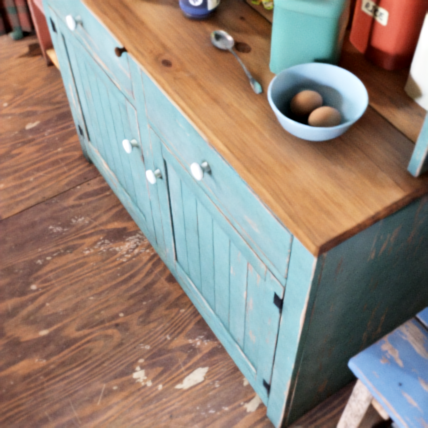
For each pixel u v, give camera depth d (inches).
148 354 64.97
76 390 62.56
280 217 34.72
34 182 80.16
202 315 65.40
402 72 41.35
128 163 64.42
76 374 63.63
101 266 71.94
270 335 48.41
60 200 78.24
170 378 63.29
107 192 79.02
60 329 66.87
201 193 47.45
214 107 39.31
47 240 74.34
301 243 33.86
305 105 37.07
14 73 94.03
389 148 36.93
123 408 61.37
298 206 34.19
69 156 83.04
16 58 96.31
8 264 72.20
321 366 52.04
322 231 33.10
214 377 63.33
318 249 32.70
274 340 48.11
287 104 38.38
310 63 38.10
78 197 78.53
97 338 66.17
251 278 47.07
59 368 64.06
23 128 86.48
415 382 38.38
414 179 35.38
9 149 83.93
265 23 44.92
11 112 88.56
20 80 92.99
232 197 42.09
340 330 47.91
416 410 37.27
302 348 45.49
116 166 69.95
